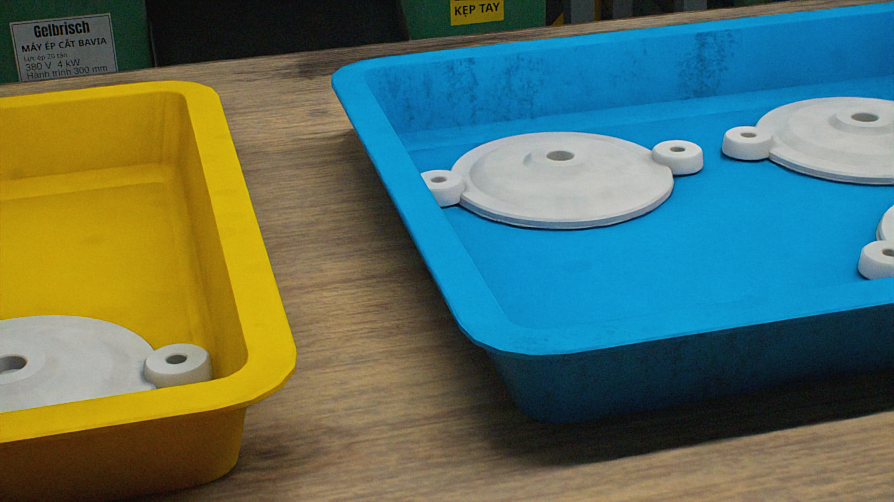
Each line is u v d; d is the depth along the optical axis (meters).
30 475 0.399
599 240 0.555
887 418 0.442
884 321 0.450
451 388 0.465
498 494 0.412
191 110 0.593
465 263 0.458
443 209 0.585
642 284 0.520
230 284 0.451
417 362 0.481
